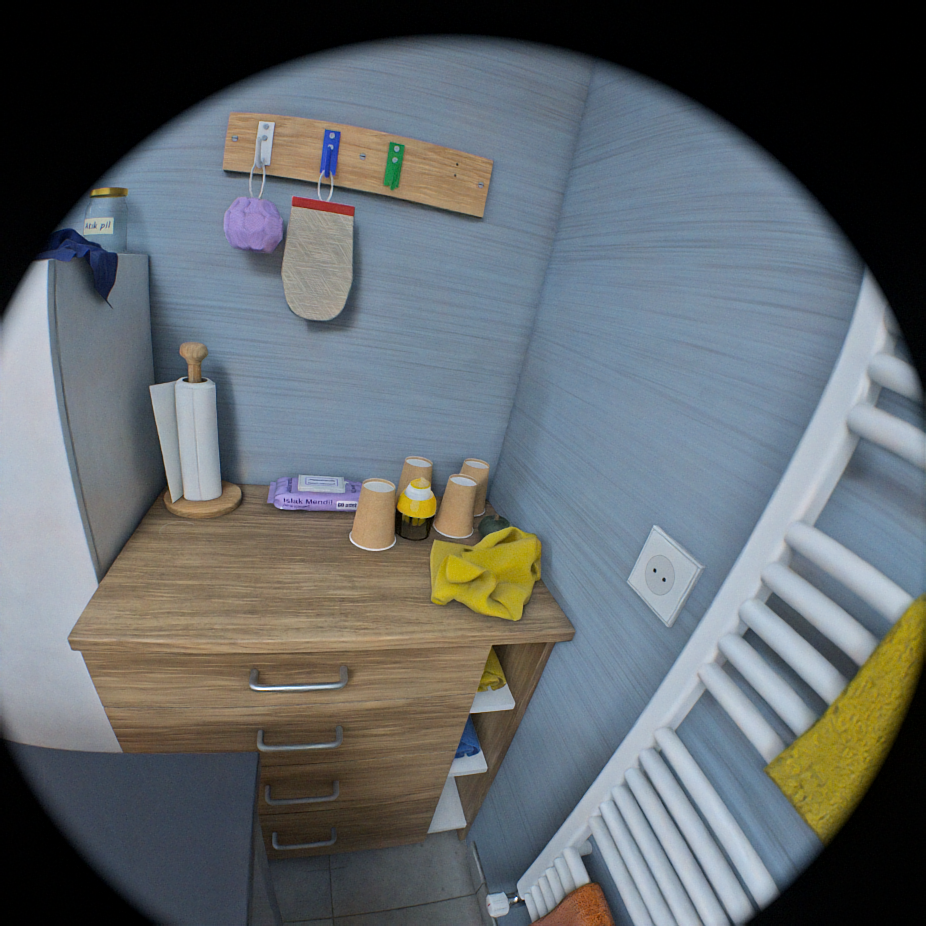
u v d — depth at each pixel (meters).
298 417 0.883
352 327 0.818
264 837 0.867
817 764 0.256
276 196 0.673
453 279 0.814
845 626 0.260
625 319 0.609
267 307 0.763
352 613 0.638
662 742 0.413
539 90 0.661
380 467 0.984
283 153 0.626
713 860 0.338
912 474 0.267
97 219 0.536
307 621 0.607
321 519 0.855
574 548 0.721
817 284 0.336
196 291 0.719
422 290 0.812
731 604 0.353
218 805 0.361
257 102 0.582
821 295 0.334
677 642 0.501
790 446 0.374
